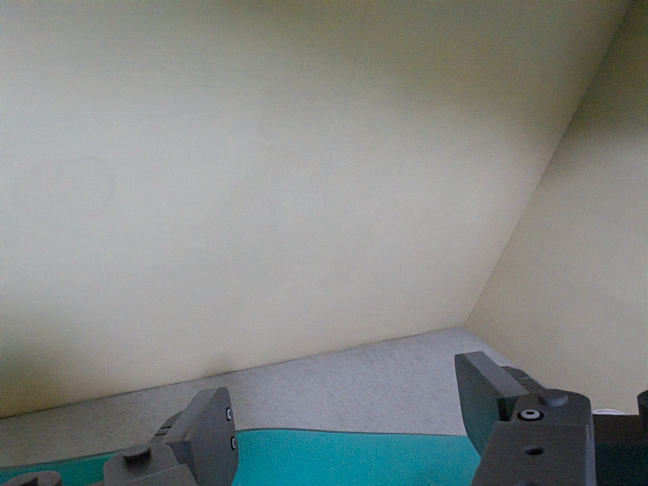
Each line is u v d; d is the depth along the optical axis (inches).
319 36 10.45
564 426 2.89
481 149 16.11
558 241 19.09
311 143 11.71
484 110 15.20
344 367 15.66
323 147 12.00
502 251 20.61
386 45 11.66
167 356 12.19
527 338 19.90
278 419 12.64
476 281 20.51
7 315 9.29
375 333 17.63
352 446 12.54
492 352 20.04
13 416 10.22
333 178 12.70
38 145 8.22
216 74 9.49
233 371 13.96
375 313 17.00
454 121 14.57
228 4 8.99
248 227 11.78
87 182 9.00
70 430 10.33
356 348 16.91
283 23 9.82
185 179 10.17
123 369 11.56
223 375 13.44
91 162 8.87
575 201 18.67
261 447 11.54
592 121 18.27
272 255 12.70
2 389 9.95
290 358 15.29
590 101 18.32
